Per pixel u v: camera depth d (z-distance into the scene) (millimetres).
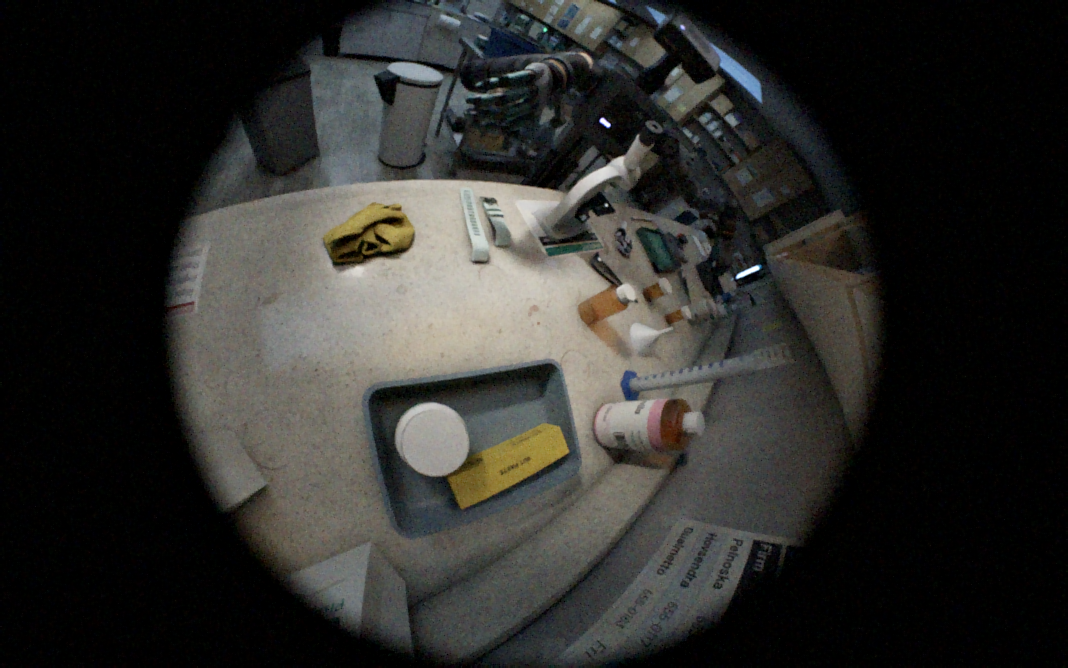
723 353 547
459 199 354
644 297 547
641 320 507
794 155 1459
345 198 252
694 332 681
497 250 359
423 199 319
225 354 131
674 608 87
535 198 456
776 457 172
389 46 1473
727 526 138
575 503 278
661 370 494
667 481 259
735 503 157
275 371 162
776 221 1915
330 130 1099
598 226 547
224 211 147
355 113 1251
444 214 330
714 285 891
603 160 3382
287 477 135
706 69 255
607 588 136
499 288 338
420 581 155
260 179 771
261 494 112
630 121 460
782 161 1514
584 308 389
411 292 271
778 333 469
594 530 210
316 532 128
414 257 286
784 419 214
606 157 3441
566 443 275
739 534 120
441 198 337
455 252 320
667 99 2307
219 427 108
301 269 202
